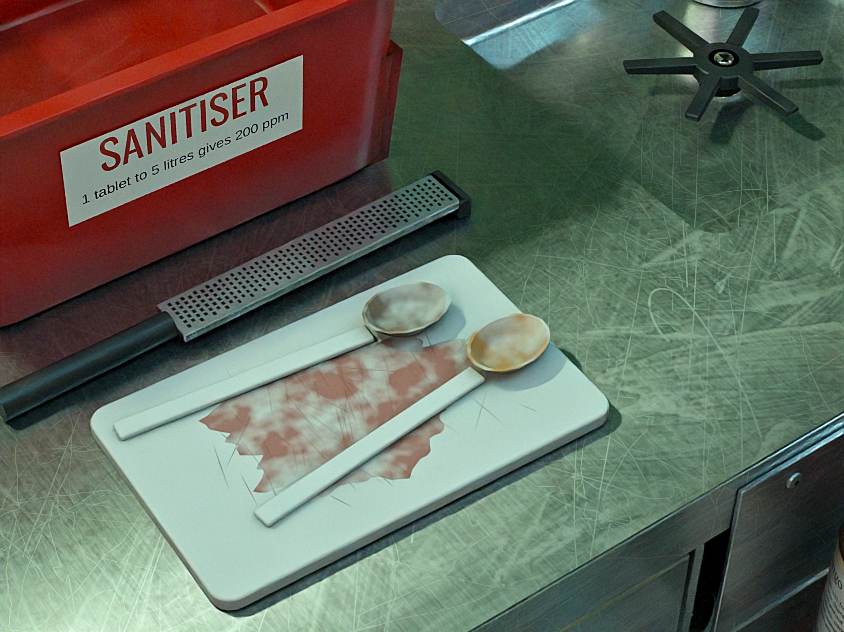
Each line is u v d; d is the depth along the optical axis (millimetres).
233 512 910
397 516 910
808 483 993
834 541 1061
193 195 1035
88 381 989
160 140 987
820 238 1078
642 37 1291
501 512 925
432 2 1251
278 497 912
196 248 1067
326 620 875
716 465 949
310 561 889
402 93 1176
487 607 882
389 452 940
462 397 969
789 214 1093
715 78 1216
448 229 1081
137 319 1024
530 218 1089
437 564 900
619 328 1022
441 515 923
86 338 1012
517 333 997
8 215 957
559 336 1017
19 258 983
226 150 1024
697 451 956
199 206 1044
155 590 887
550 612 909
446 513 924
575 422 956
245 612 878
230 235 1075
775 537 1008
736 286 1047
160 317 1000
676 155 1196
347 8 1010
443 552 906
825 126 1220
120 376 991
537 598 892
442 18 1260
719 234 1080
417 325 1004
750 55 1236
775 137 1211
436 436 948
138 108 963
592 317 1028
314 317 1012
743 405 980
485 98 1173
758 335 1018
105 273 1033
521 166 1124
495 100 1172
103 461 947
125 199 1001
